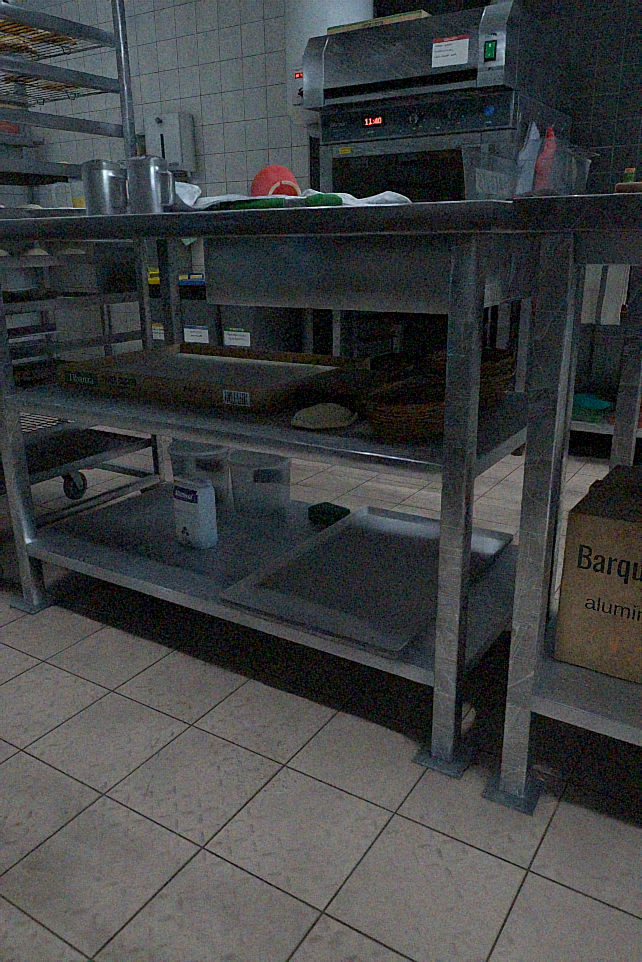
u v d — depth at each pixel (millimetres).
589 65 3082
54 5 4520
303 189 3956
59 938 961
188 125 4181
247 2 3831
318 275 1214
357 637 1319
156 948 944
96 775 1251
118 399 1607
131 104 1999
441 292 1109
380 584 1519
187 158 4215
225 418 1422
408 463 1144
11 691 1489
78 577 1989
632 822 1134
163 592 1546
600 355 3346
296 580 1542
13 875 1056
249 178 4117
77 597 1878
